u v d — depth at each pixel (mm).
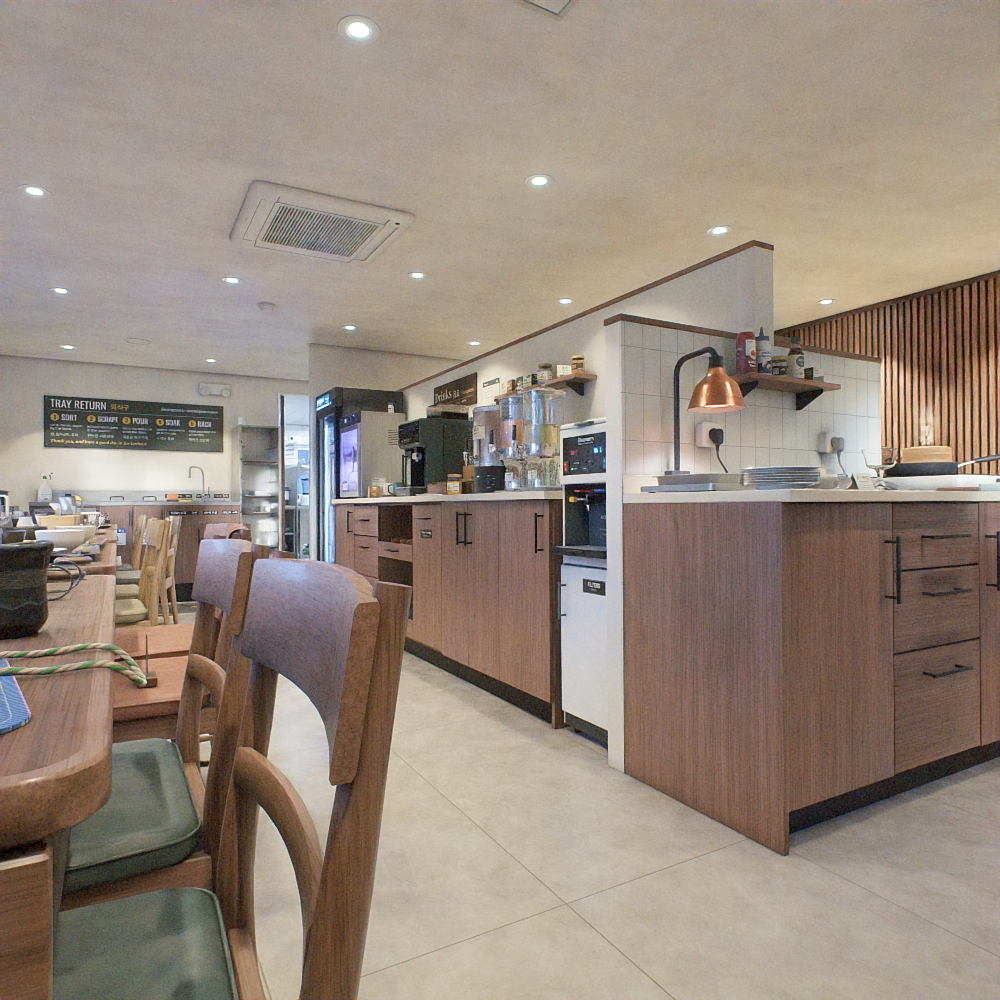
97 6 1809
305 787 2031
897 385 4412
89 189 2847
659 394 2206
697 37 1943
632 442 2149
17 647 552
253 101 2237
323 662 527
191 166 2660
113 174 2720
